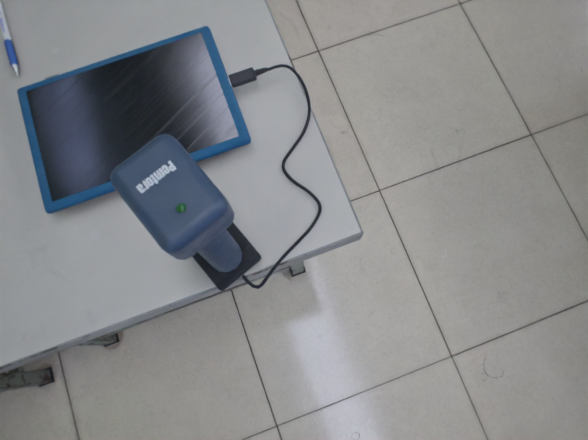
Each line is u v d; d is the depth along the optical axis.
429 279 1.330
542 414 1.235
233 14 0.629
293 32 1.541
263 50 0.614
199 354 1.289
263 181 0.569
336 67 1.505
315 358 1.281
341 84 1.490
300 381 1.267
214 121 0.561
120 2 0.637
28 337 0.526
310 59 1.514
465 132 1.442
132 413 1.253
